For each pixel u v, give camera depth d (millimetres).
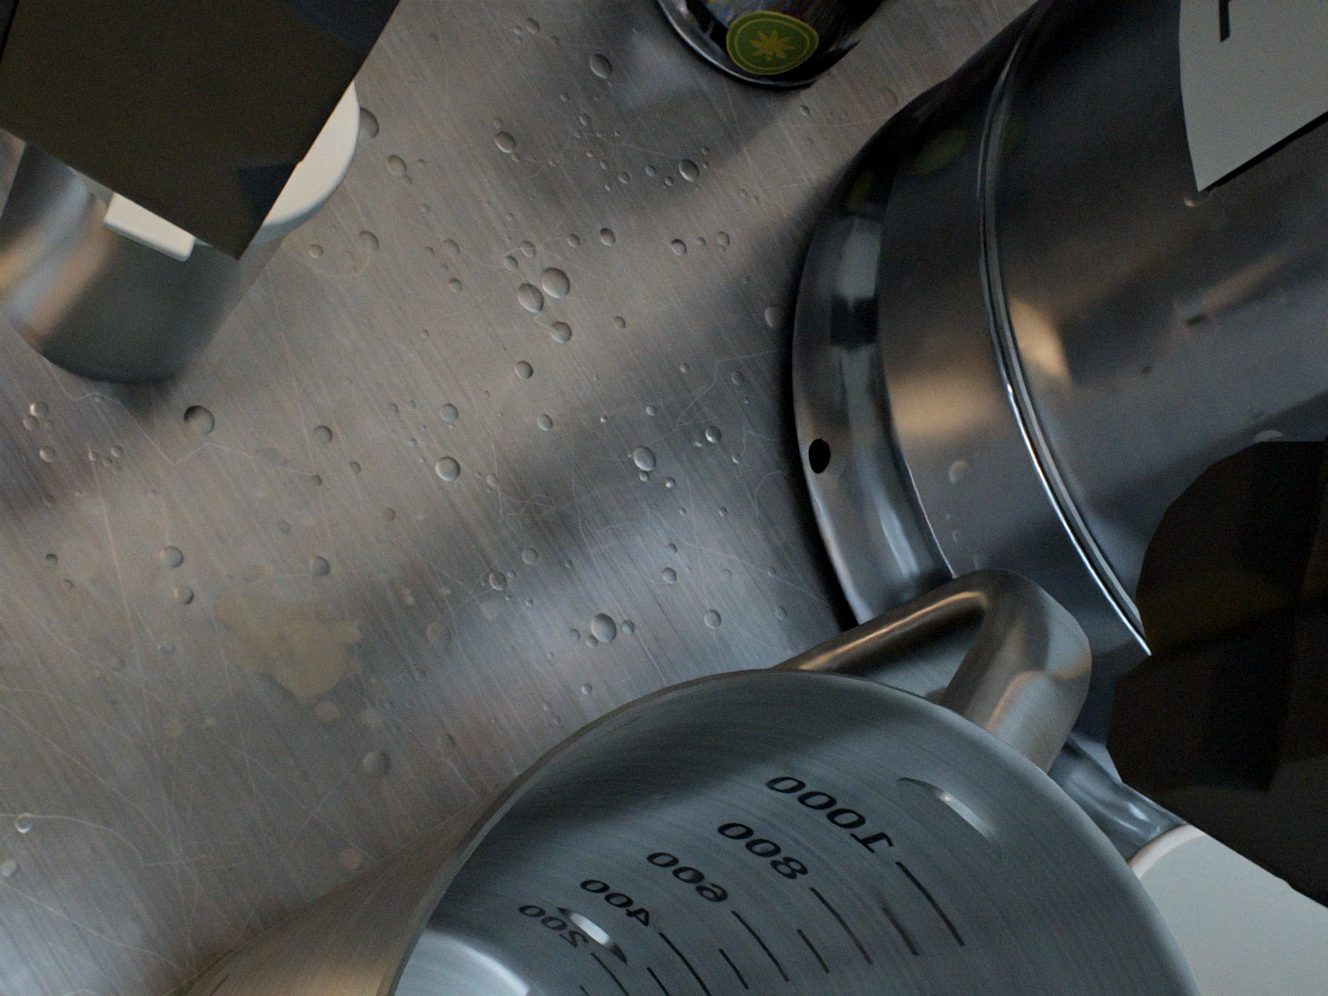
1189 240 307
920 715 216
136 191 60
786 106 457
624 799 259
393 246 385
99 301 349
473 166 403
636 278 415
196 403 352
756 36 432
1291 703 69
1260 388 299
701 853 274
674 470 403
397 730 350
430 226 392
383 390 373
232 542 346
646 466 399
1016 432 346
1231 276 300
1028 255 344
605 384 401
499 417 385
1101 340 326
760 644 399
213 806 328
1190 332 308
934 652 275
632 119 430
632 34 439
